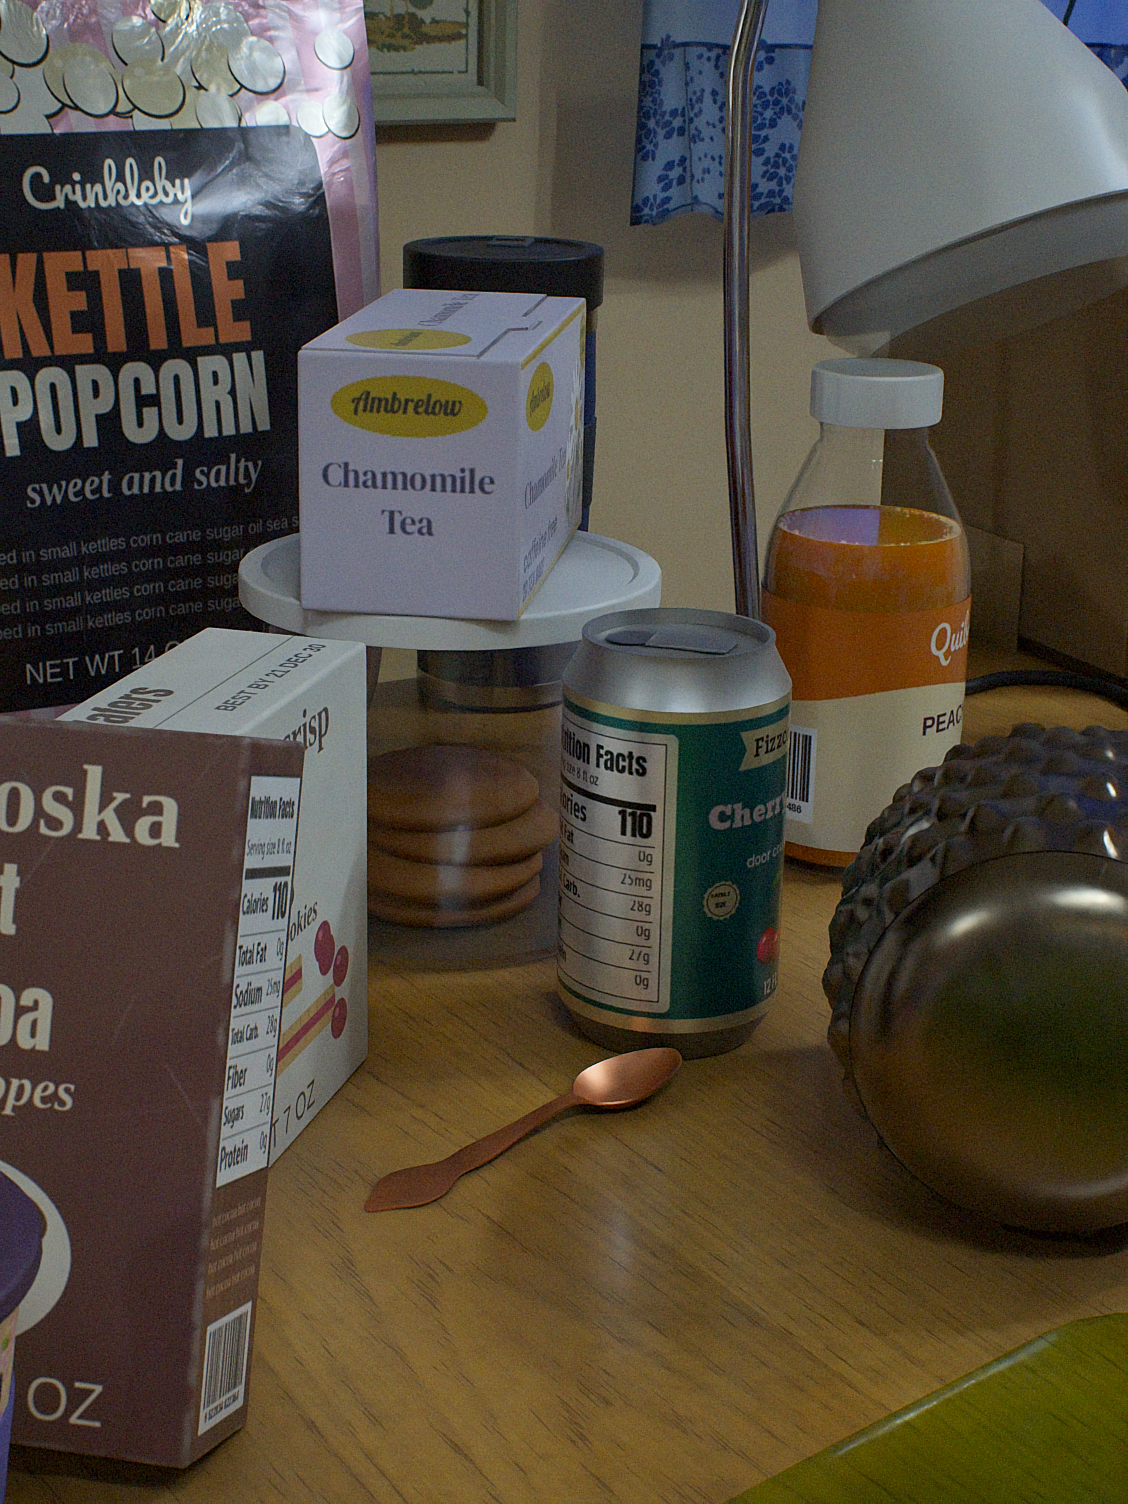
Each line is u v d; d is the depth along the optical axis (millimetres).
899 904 623
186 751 530
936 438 1222
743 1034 755
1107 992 604
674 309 1762
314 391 748
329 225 980
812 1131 709
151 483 938
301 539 762
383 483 753
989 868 612
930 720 882
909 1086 621
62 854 534
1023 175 838
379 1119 711
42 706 930
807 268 893
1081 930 602
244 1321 556
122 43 943
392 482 753
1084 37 1811
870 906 638
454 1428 566
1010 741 686
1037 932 604
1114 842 614
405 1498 540
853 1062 633
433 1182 672
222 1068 528
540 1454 557
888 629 866
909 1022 617
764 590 891
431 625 764
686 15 1640
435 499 752
